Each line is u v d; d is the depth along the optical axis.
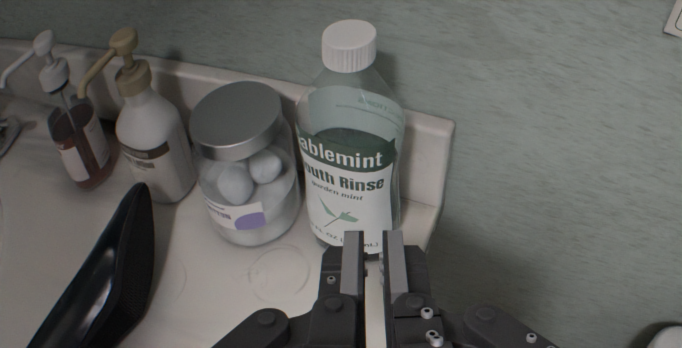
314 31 0.368
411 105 0.418
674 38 0.336
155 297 0.363
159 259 0.382
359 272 0.156
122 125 0.340
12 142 0.387
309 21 0.361
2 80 0.248
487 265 0.576
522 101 0.400
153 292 0.365
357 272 0.156
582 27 0.342
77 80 0.395
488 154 0.449
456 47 0.369
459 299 0.641
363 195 0.364
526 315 0.644
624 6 0.324
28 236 0.344
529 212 0.499
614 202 0.471
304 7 0.350
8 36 0.363
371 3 0.345
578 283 0.575
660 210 0.469
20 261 0.328
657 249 0.511
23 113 0.412
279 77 0.408
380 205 0.380
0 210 0.396
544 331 0.667
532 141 0.431
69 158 0.350
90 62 0.375
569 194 0.472
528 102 0.400
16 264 0.325
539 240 0.529
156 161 0.366
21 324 0.301
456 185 0.486
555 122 0.412
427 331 0.139
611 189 0.459
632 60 0.356
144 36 0.376
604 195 0.466
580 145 0.426
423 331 0.138
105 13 0.351
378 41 0.371
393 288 0.153
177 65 0.390
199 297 0.376
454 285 0.618
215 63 0.400
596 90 0.382
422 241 0.458
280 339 0.128
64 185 0.386
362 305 0.151
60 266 0.344
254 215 0.379
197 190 0.428
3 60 0.368
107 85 0.400
